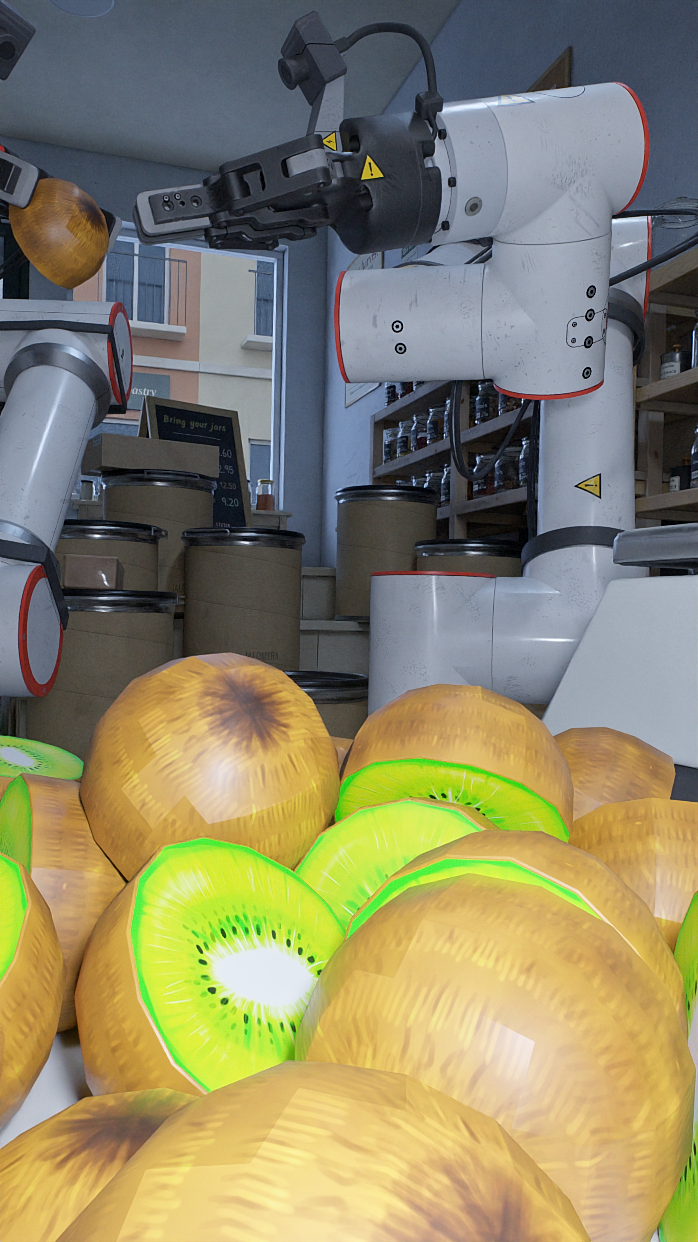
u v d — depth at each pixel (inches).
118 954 5.74
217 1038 5.65
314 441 228.78
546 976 4.59
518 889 5.30
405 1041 4.49
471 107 21.79
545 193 22.59
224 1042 5.67
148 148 208.99
